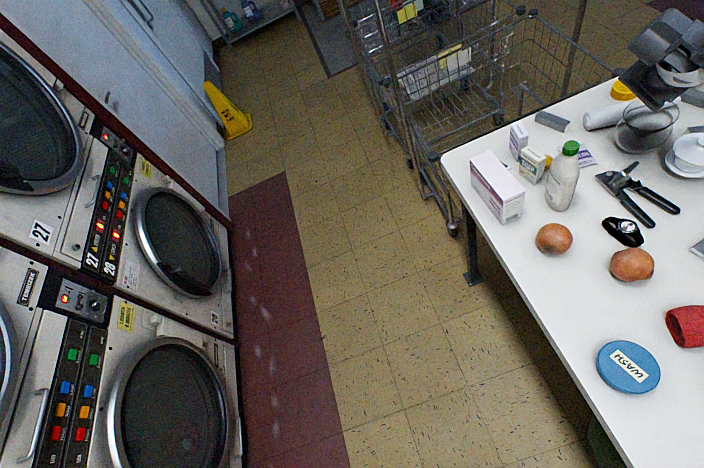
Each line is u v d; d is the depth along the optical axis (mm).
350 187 2348
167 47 2745
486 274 1752
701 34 539
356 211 2226
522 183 970
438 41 2738
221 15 3922
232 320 2005
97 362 1132
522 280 836
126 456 1052
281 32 3860
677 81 573
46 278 1090
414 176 2221
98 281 1276
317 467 1552
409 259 1932
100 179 1411
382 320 1803
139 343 1324
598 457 1129
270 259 2250
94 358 1120
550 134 1023
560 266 825
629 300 745
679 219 795
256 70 3598
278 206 2475
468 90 2462
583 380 700
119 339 1247
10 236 1037
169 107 2560
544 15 2611
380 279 1926
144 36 2462
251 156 2876
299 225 2320
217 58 4004
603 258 804
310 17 3822
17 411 877
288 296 2061
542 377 1456
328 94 2976
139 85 2282
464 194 1012
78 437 981
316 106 2943
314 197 2407
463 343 1622
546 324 772
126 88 2123
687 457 599
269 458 1635
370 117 2650
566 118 1033
